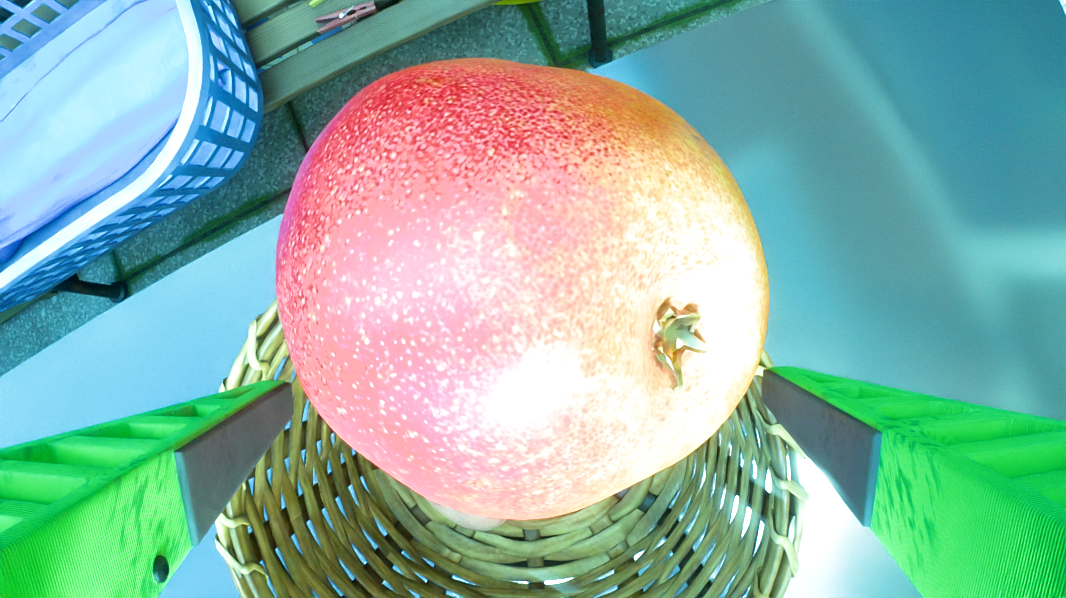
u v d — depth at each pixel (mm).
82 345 454
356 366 86
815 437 90
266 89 795
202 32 533
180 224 1250
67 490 60
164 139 801
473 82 92
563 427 83
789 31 418
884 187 423
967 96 415
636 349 85
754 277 96
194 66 526
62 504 51
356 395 88
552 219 81
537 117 87
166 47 751
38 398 459
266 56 793
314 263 88
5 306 724
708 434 102
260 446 96
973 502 54
